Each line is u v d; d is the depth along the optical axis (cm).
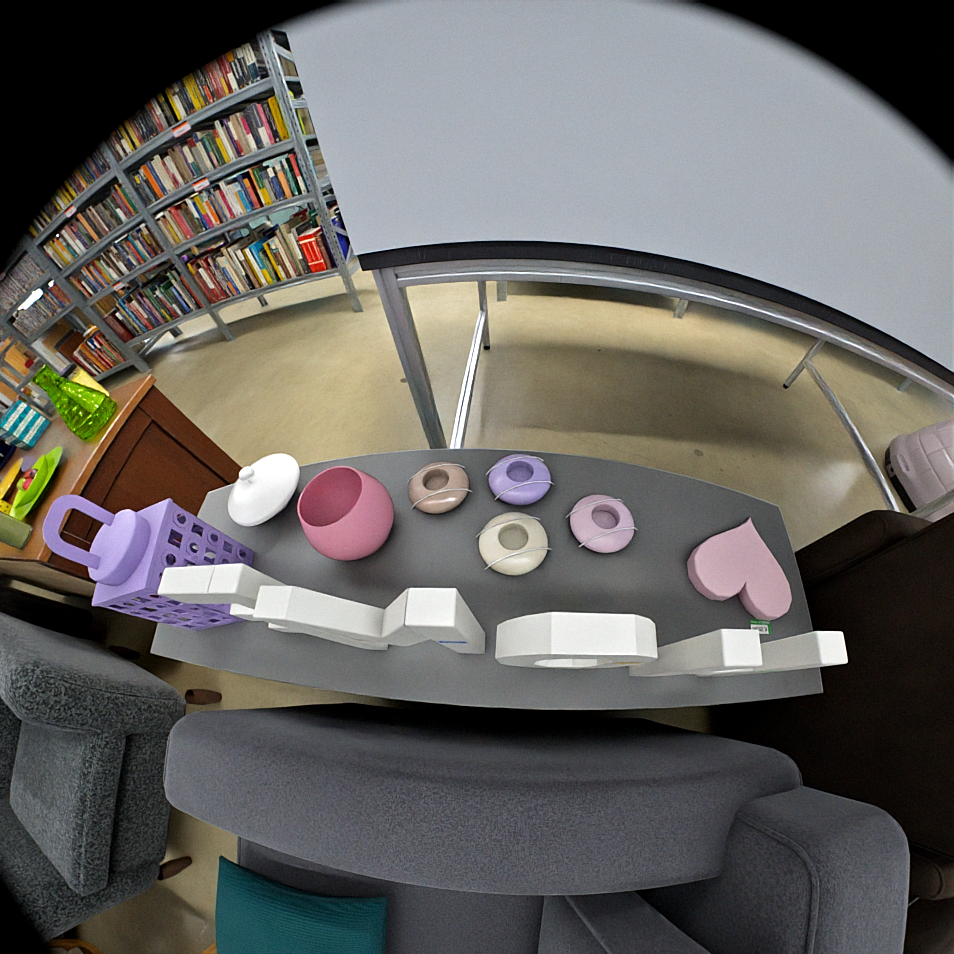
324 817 23.8
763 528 45.5
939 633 22.1
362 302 169.8
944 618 21.5
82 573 40.9
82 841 28.9
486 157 19.7
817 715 41.4
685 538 44.6
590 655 19.6
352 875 33.6
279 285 137.3
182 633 38.3
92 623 78.9
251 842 33.8
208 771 24.7
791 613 40.2
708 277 30.1
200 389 143.3
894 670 28.1
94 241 67.5
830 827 16.0
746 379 139.6
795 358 155.5
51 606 60.9
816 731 40.9
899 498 114.1
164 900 51.8
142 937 43.7
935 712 21.1
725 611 40.4
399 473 48.6
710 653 20.6
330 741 30.7
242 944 21.4
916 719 23.5
